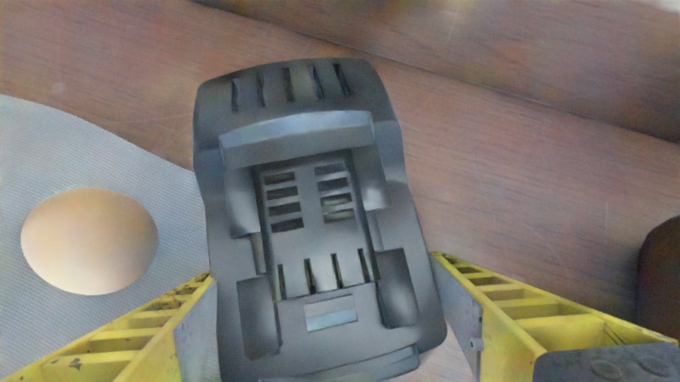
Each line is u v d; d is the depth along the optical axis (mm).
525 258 187
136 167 195
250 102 134
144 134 202
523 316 92
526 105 215
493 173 201
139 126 203
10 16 224
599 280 184
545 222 193
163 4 230
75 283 139
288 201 126
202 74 215
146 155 197
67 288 142
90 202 138
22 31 221
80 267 135
